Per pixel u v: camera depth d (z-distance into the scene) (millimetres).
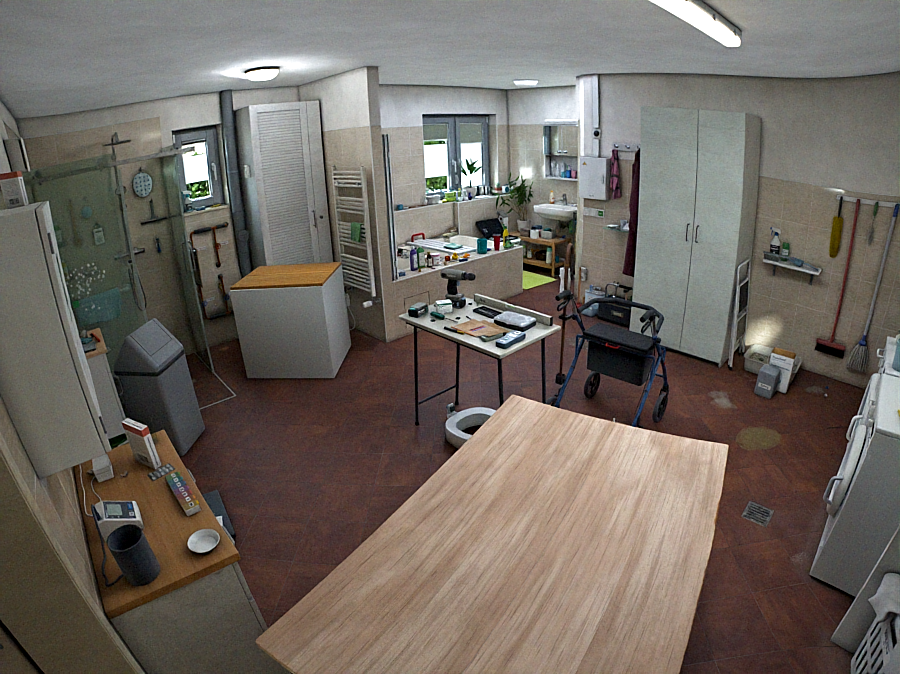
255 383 3910
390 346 4485
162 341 2882
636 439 1760
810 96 2948
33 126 3004
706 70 3323
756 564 1917
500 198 6565
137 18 1427
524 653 998
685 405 3299
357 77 3774
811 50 2094
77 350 933
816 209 3199
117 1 1232
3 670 739
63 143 3197
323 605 1137
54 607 767
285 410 3509
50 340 861
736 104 3430
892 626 1211
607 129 4453
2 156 1784
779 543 2002
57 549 766
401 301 4559
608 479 1567
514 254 5460
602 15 1988
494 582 1212
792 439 2766
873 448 1477
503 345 2459
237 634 1240
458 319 2865
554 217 6051
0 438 678
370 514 2505
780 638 1540
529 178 6601
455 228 6194
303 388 3811
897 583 1247
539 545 1325
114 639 873
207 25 1733
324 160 4499
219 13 1597
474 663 983
